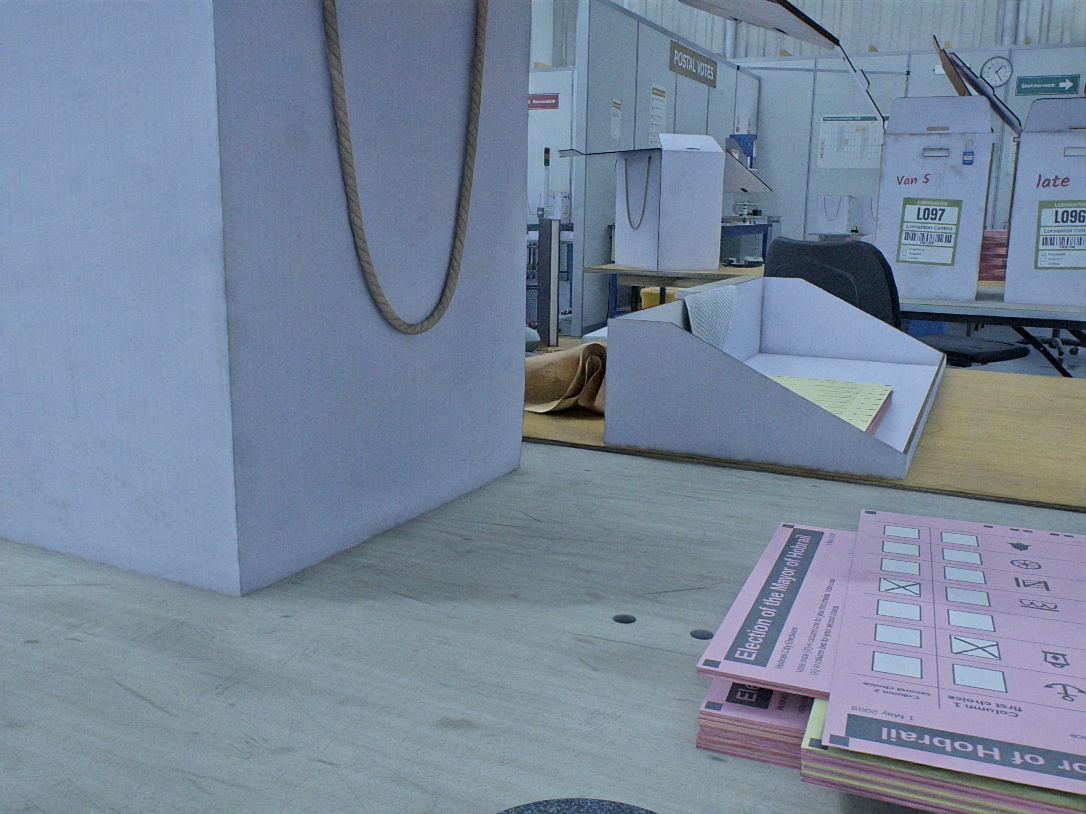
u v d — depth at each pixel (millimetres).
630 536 682
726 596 580
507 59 761
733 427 889
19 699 448
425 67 666
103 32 538
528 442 946
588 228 7526
